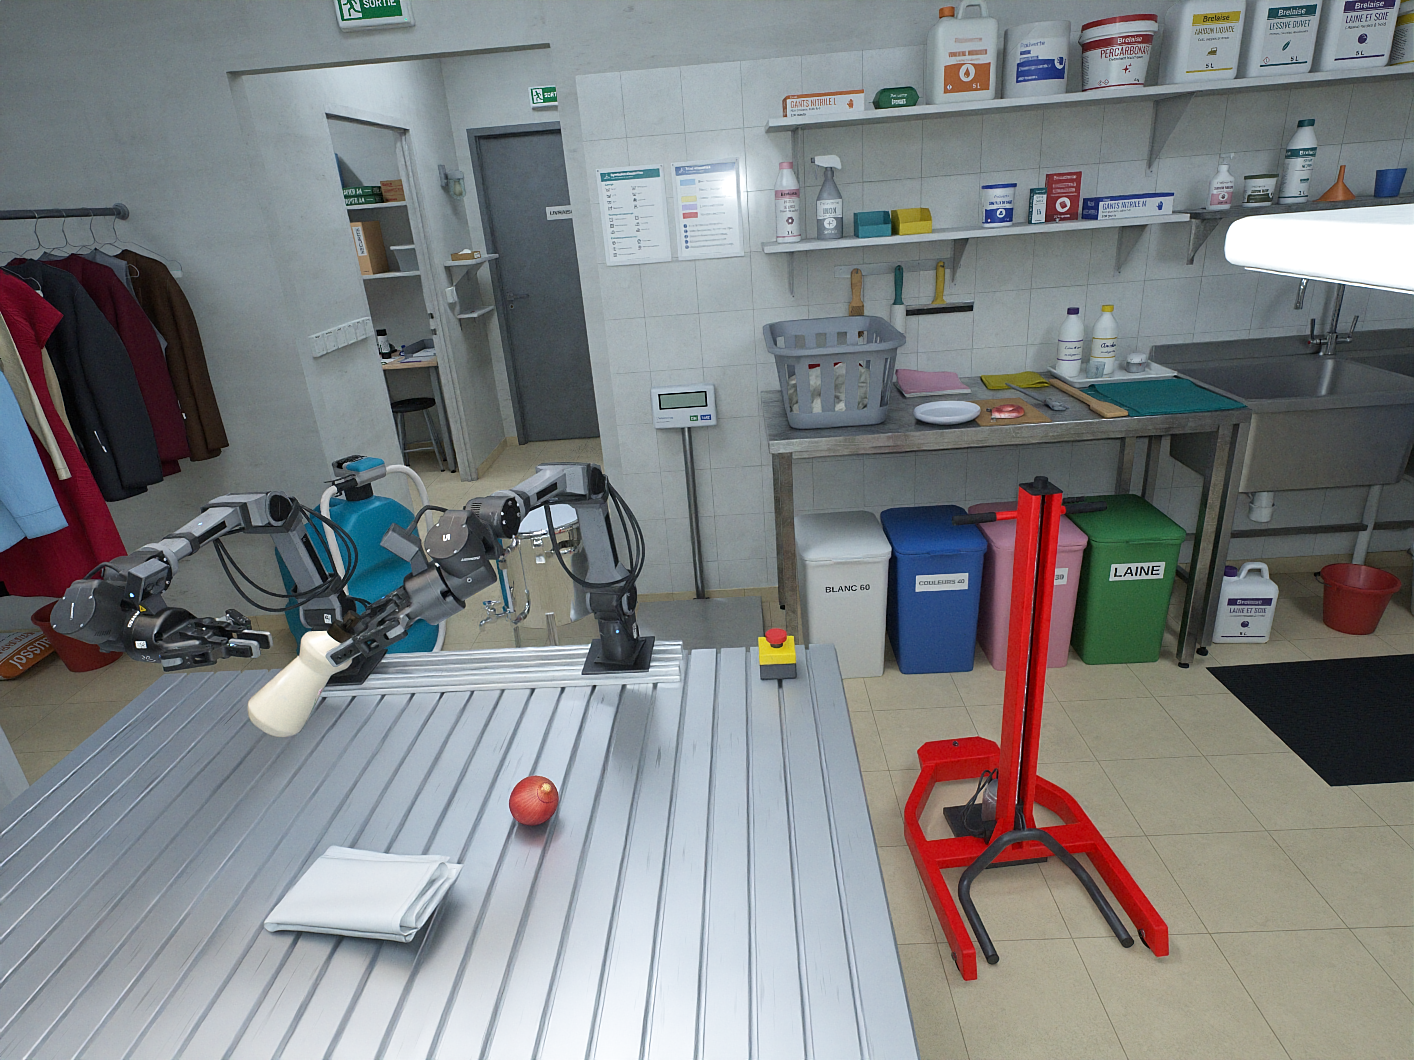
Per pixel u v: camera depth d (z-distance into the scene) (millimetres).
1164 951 1764
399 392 5841
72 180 2898
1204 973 1744
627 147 2819
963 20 2459
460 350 5167
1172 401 2527
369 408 3854
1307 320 2986
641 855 1156
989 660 2900
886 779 2382
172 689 1676
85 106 2808
